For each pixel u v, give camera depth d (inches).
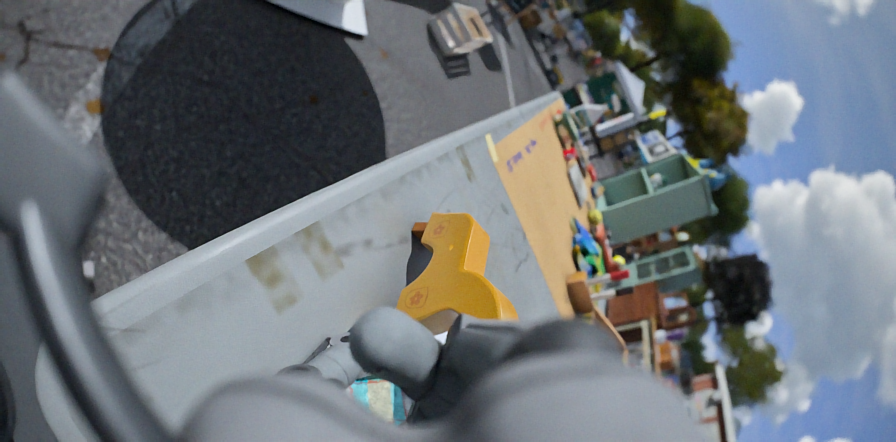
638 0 982.42
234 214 30.24
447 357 3.60
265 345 6.26
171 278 4.95
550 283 23.26
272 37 41.77
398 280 11.06
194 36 30.09
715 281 1011.98
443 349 4.05
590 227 42.21
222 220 28.73
